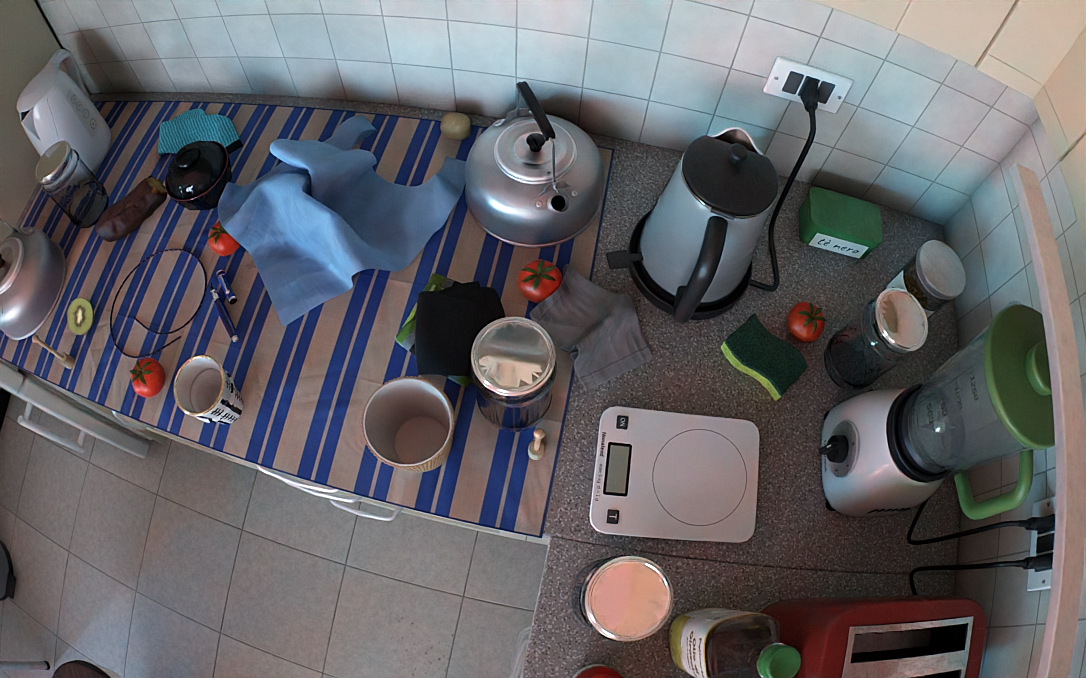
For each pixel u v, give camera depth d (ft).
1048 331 0.781
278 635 4.627
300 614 4.731
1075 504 0.639
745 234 2.243
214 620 4.615
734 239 2.258
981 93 2.119
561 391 2.578
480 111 3.151
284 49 2.875
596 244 2.871
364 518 5.140
